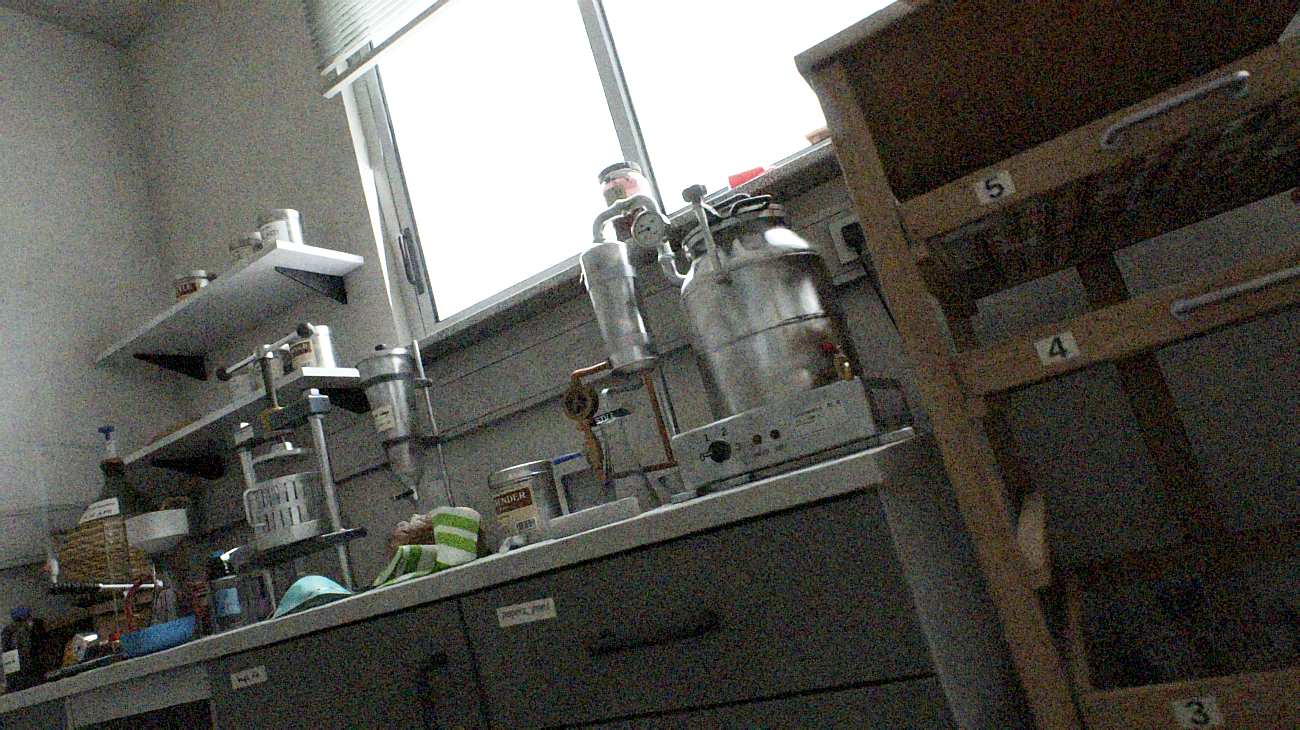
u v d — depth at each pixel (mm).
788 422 936
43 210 2236
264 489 1411
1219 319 574
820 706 677
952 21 709
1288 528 952
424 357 1840
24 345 2079
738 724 713
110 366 2255
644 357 1166
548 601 818
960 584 858
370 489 2007
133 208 2477
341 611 959
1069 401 1241
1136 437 1196
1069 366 620
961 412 655
